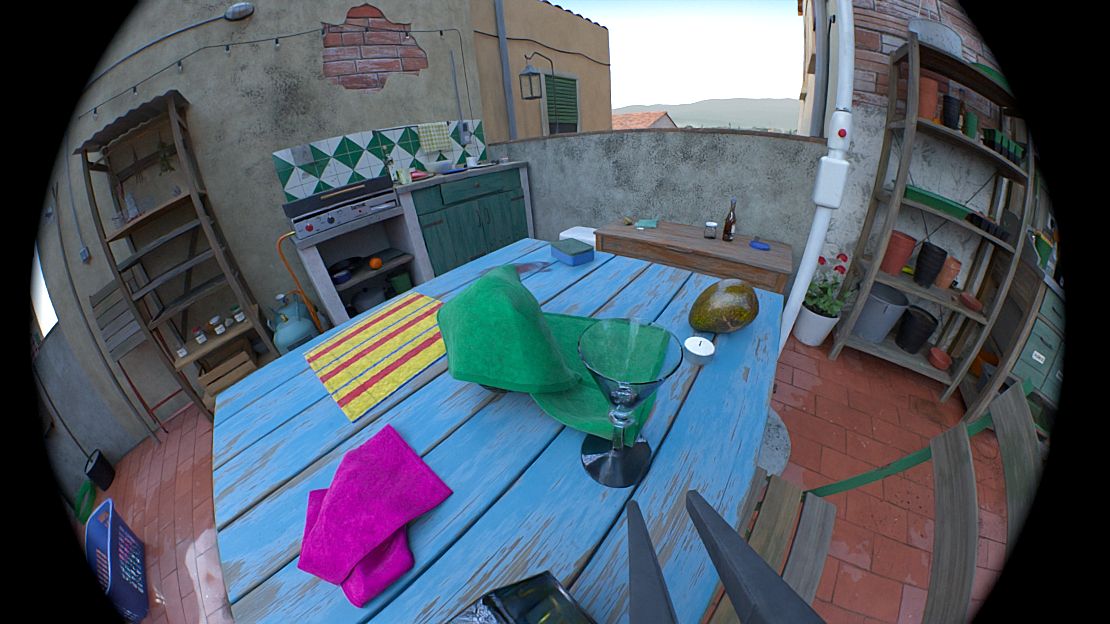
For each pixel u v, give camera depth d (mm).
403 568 169
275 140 1338
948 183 668
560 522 203
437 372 363
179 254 1074
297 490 223
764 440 865
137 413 841
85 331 566
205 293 1040
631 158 1831
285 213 1435
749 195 1469
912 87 484
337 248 1868
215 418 297
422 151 2154
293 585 149
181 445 989
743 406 273
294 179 1520
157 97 507
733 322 340
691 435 255
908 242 812
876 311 1019
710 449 240
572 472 238
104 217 582
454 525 205
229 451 253
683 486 215
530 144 2307
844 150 413
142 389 964
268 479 229
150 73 500
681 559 169
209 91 887
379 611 150
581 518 205
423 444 272
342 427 292
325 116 1518
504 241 2455
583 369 343
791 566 296
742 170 1428
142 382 964
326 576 152
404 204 1710
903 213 920
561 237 2143
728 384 301
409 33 1671
